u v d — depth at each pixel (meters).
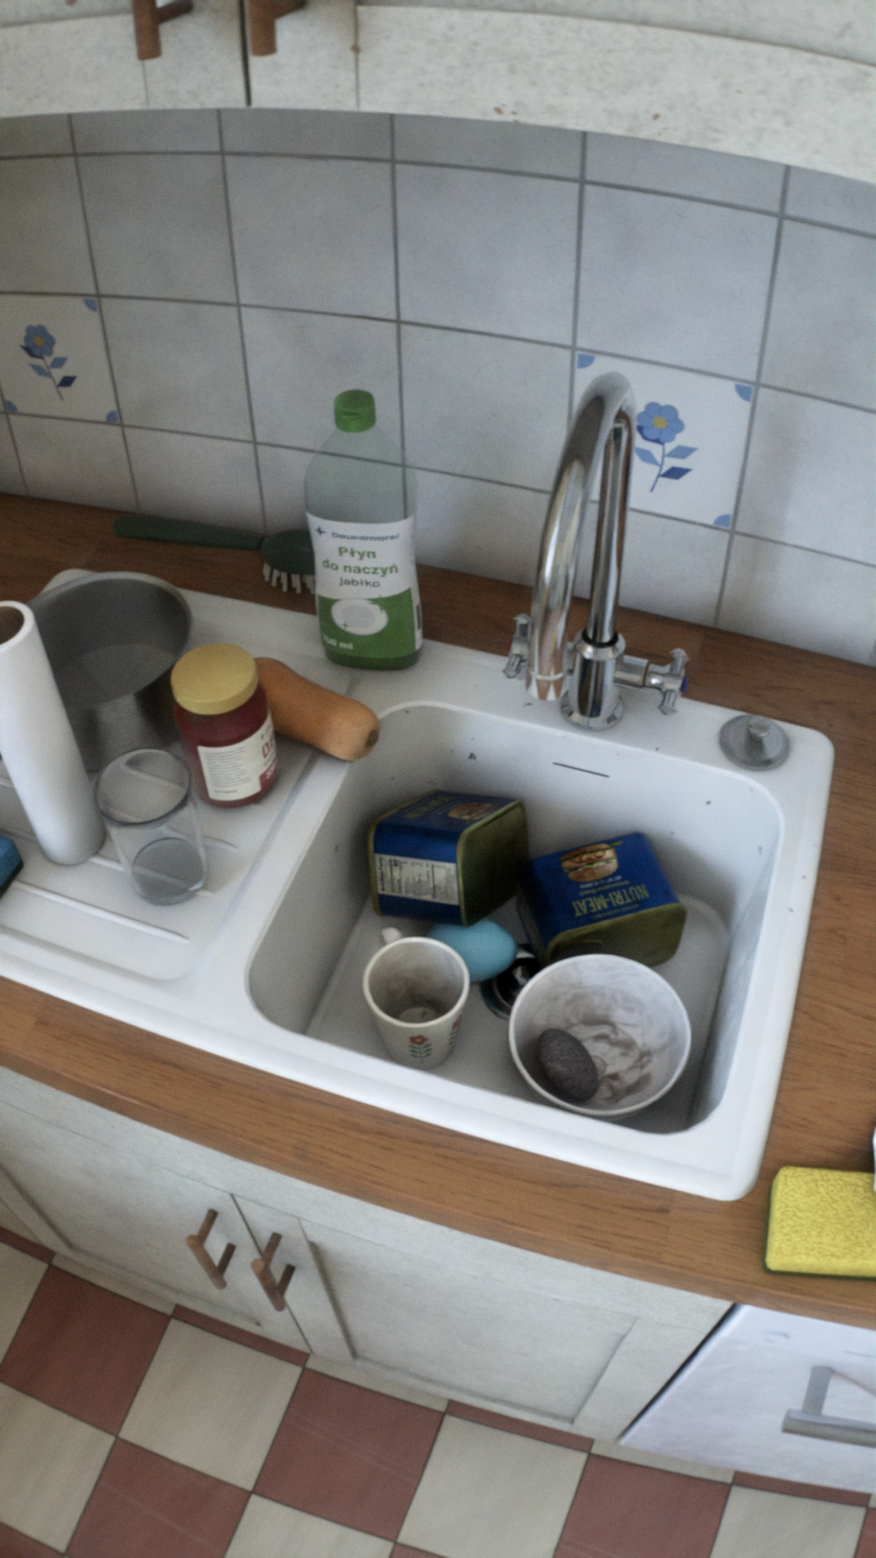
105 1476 1.329
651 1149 0.733
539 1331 0.973
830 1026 0.791
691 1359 0.910
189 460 1.118
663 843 1.023
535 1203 0.713
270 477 1.103
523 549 1.073
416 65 0.467
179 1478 1.334
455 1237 0.807
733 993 0.890
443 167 0.810
